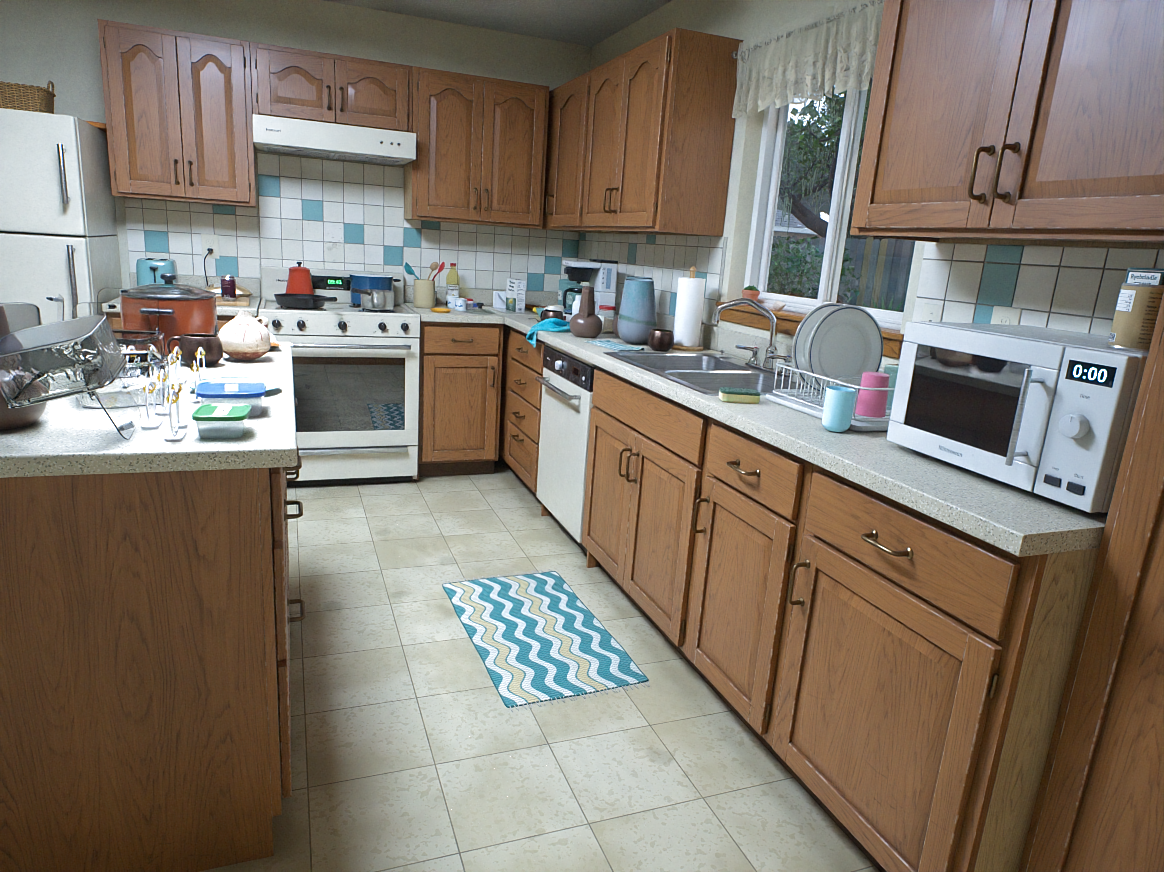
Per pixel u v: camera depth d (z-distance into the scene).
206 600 1.441
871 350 2.152
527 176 4.211
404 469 4.045
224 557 1.433
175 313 2.141
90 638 1.384
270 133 3.600
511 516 3.730
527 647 2.530
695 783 1.943
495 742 2.047
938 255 2.131
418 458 4.126
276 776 1.584
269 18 3.862
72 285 3.172
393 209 4.299
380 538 3.351
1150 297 1.271
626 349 3.018
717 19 3.183
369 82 3.812
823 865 1.708
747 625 2.004
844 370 2.142
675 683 2.387
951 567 1.374
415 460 4.054
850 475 1.572
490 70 4.302
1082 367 1.295
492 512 3.766
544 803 1.837
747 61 2.879
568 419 3.250
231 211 4.014
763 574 1.933
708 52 2.961
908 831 1.492
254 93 3.661
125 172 3.540
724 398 2.116
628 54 3.291
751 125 3.017
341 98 3.747
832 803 1.700
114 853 1.502
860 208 1.963
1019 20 1.527
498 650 2.498
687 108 2.988
